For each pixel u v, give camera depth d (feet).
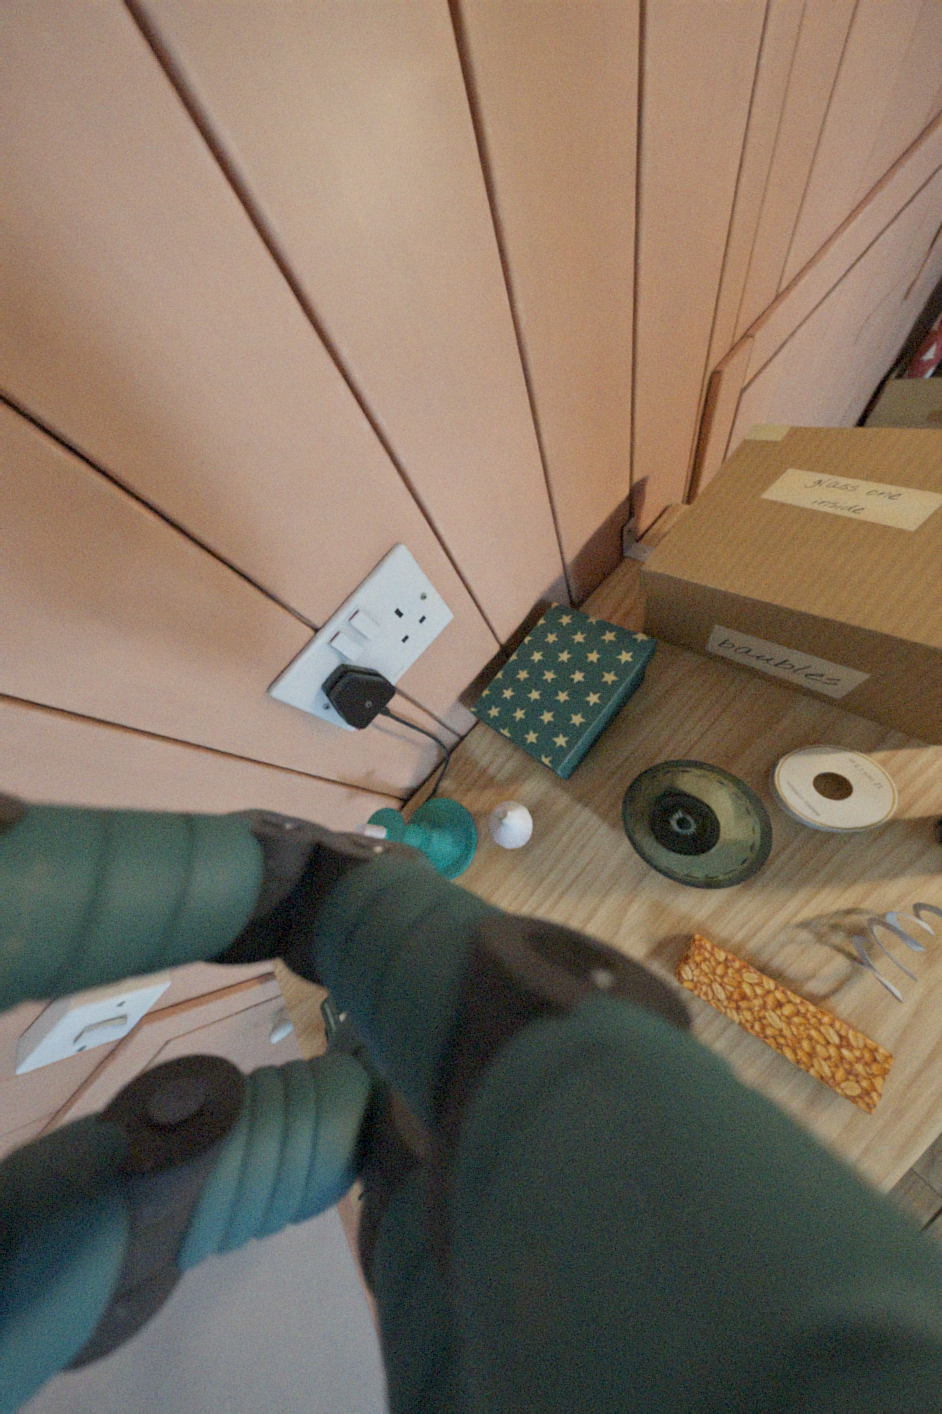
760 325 1.177
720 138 0.760
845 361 1.796
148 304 0.423
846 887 0.875
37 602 0.504
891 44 0.908
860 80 0.909
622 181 0.684
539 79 0.530
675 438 1.292
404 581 0.847
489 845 1.298
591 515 1.232
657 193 0.740
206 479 0.543
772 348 1.282
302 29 0.387
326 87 0.417
